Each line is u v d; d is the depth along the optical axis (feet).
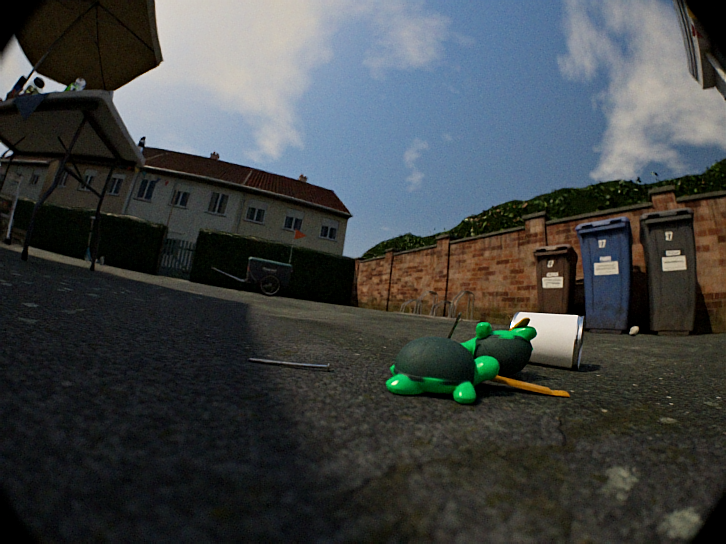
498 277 11.065
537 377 0.728
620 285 4.350
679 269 2.671
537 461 0.234
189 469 0.168
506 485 0.197
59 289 0.671
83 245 12.656
